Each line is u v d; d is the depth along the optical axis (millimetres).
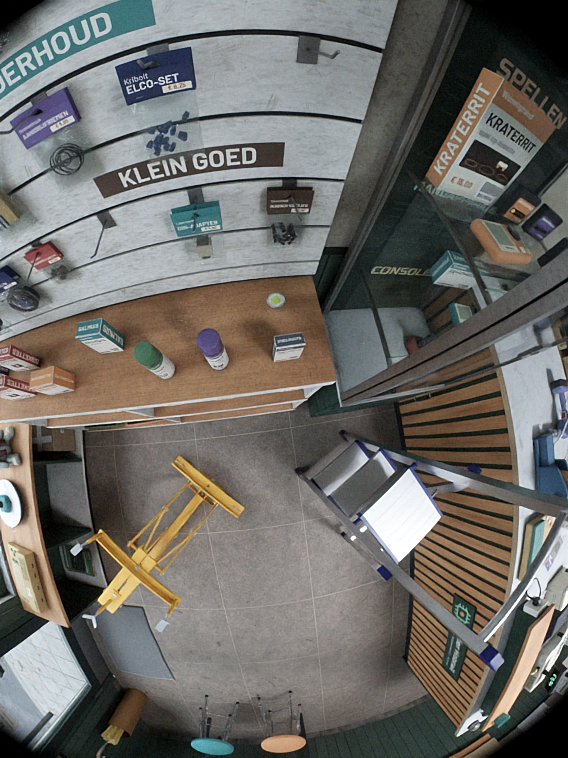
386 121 247
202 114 217
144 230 420
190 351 643
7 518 692
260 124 247
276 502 1346
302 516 1327
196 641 1060
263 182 362
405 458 854
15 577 605
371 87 174
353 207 466
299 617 1141
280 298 684
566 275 104
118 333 609
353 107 213
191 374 628
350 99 200
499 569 513
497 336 215
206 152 284
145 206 362
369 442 1124
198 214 360
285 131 262
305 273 669
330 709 827
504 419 621
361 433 1454
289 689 929
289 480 1380
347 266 642
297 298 689
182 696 859
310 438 1442
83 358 632
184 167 303
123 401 606
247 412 1343
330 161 321
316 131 262
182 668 969
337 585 1205
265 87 187
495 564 542
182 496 1338
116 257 470
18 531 719
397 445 1437
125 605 1101
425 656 743
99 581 1070
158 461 1384
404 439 1392
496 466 652
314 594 1189
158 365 526
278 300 683
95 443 1390
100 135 199
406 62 128
